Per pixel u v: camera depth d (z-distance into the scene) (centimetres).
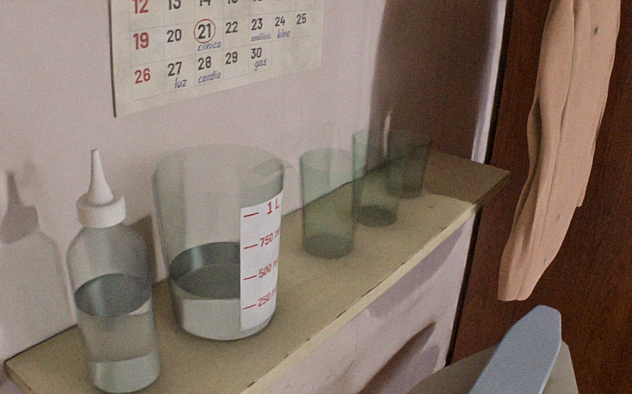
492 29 114.3
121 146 48.2
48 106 41.1
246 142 61.8
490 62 118.3
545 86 67.0
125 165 49.1
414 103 93.0
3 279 41.5
